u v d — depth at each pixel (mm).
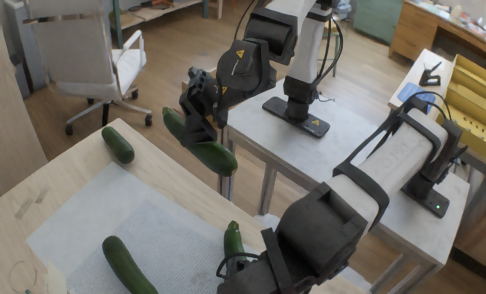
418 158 344
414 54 3123
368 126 926
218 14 3651
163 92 2486
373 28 3633
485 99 1516
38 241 542
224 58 449
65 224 584
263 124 888
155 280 530
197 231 616
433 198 722
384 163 338
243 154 2059
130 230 599
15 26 1975
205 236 610
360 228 294
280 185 1898
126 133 802
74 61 1565
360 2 3539
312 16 675
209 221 637
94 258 542
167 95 2459
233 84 446
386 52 3488
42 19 1293
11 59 2227
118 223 607
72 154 730
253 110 930
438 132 358
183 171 727
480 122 1335
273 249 323
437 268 612
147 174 710
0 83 756
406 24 2999
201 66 2816
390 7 3321
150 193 672
